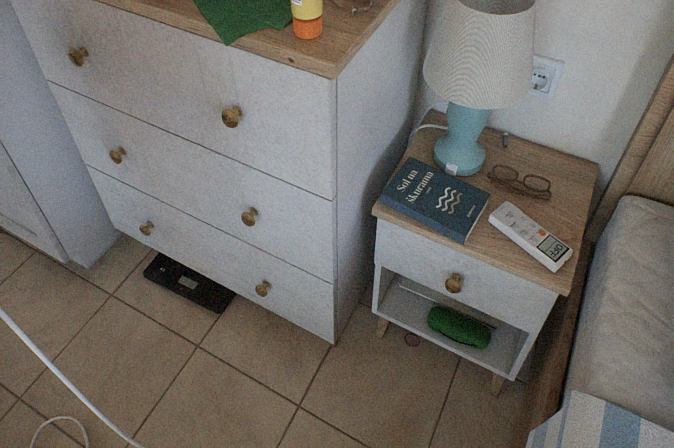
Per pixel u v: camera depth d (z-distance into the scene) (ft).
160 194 4.072
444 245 3.256
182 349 4.556
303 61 2.429
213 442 4.043
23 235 4.922
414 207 3.271
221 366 4.451
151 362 4.479
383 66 3.076
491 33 2.720
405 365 4.443
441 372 4.400
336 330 4.119
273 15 2.625
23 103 3.921
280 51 2.462
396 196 3.334
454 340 3.987
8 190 4.378
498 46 2.753
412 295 4.355
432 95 3.974
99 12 3.013
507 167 3.405
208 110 3.075
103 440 4.058
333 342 4.173
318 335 4.230
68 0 3.092
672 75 2.911
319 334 4.209
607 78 3.244
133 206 4.472
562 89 3.432
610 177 3.657
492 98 2.912
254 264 4.013
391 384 4.335
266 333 4.651
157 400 4.262
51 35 3.427
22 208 4.408
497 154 3.688
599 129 3.477
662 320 2.789
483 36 2.738
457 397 4.259
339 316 4.034
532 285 3.084
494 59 2.791
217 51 2.716
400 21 3.097
